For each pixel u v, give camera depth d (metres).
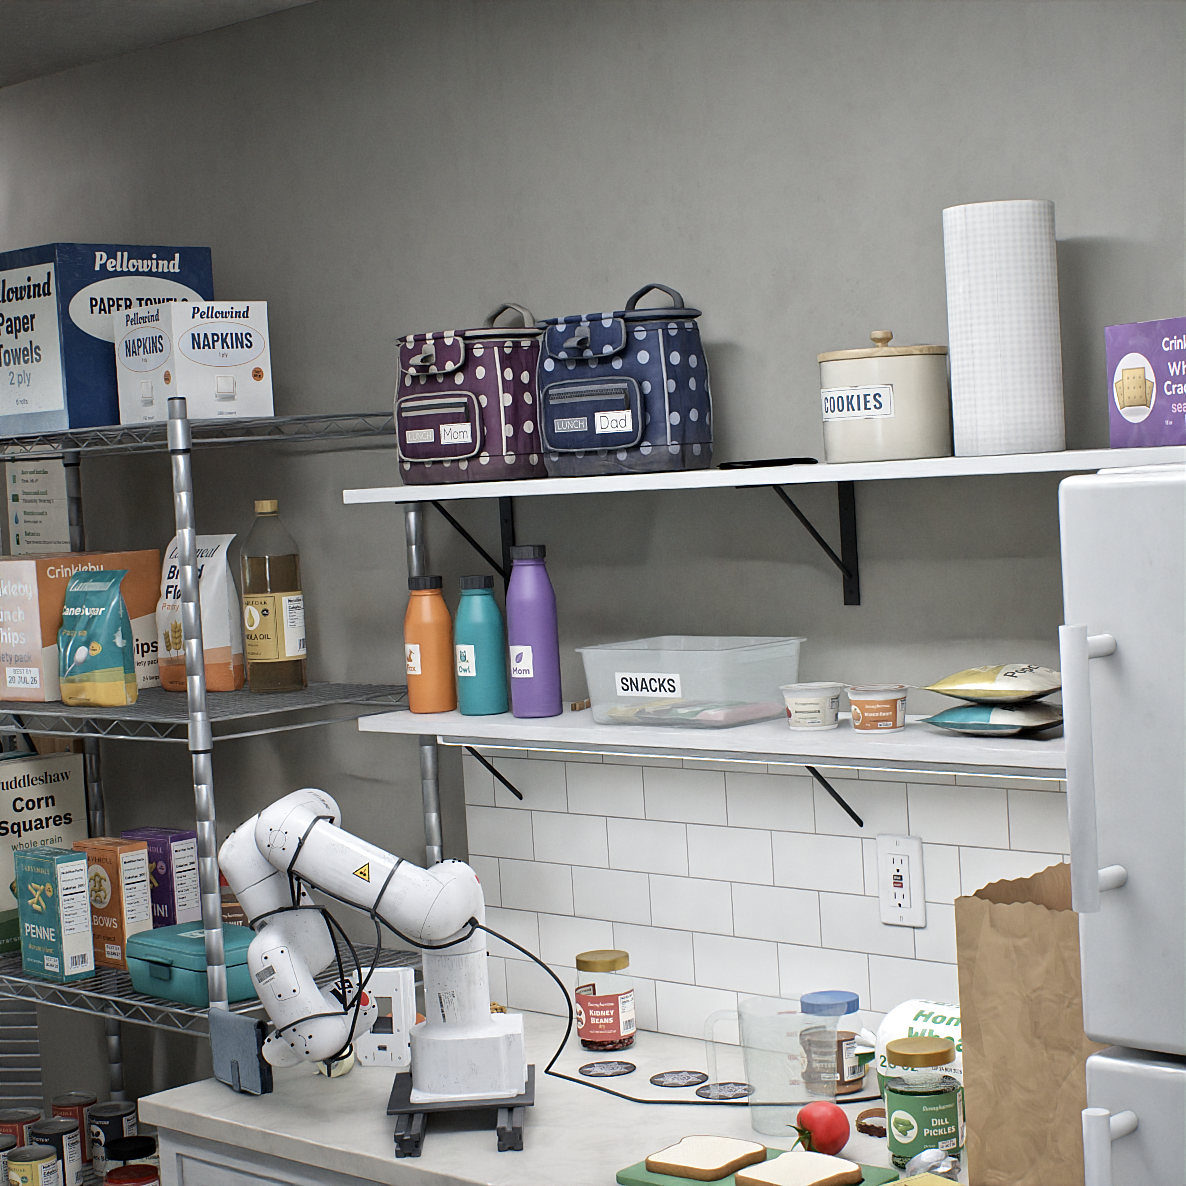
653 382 3.000
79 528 4.128
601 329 3.019
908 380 2.738
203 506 3.946
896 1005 3.022
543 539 3.403
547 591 3.193
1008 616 2.868
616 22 3.225
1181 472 1.873
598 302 3.291
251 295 3.814
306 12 3.665
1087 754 1.882
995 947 2.381
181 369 3.365
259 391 3.449
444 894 2.810
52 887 3.547
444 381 3.251
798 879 3.116
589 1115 2.916
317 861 2.814
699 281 3.162
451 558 3.540
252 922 2.934
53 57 3.986
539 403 3.135
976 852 2.917
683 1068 3.112
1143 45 2.679
